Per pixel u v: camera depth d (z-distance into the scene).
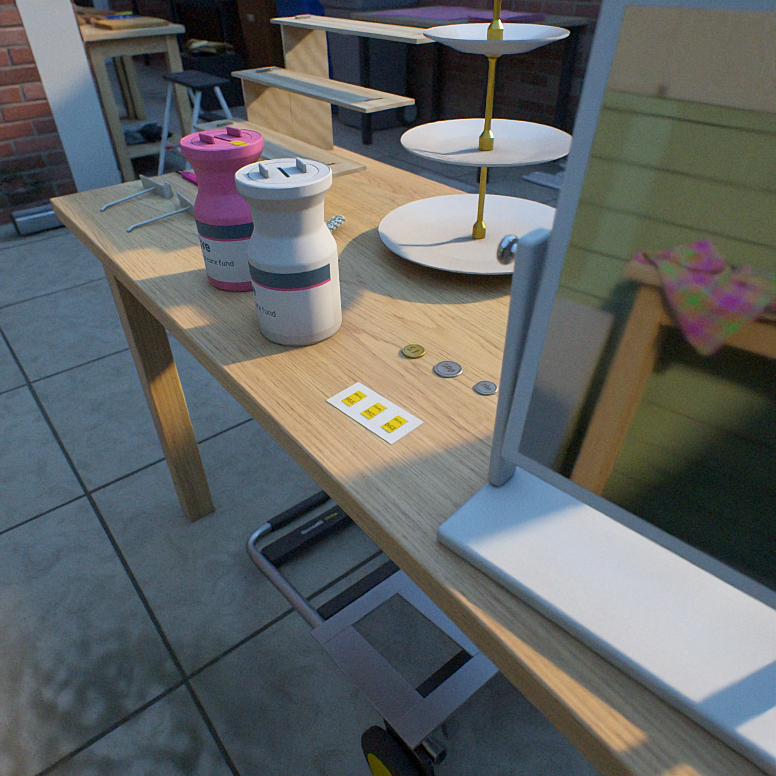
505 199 0.886
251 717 1.053
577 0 3.269
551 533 0.401
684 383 0.296
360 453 0.487
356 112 4.291
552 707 0.335
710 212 0.263
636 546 0.391
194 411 1.751
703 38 0.244
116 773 0.984
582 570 0.377
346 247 0.820
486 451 0.487
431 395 0.548
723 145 0.252
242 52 6.264
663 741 0.309
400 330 0.641
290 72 1.048
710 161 0.257
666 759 0.302
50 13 2.690
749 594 0.309
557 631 0.359
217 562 1.321
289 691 1.089
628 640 0.339
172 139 3.624
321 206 0.563
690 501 0.314
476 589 0.383
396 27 0.923
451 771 0.980
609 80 0.274
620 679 0.335
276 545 1.294
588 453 0.348
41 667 1.132
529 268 0.330
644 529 0.339
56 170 2.992
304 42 1.074
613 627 0.345
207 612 1.222
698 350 0.286
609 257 0.301
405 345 0.617
